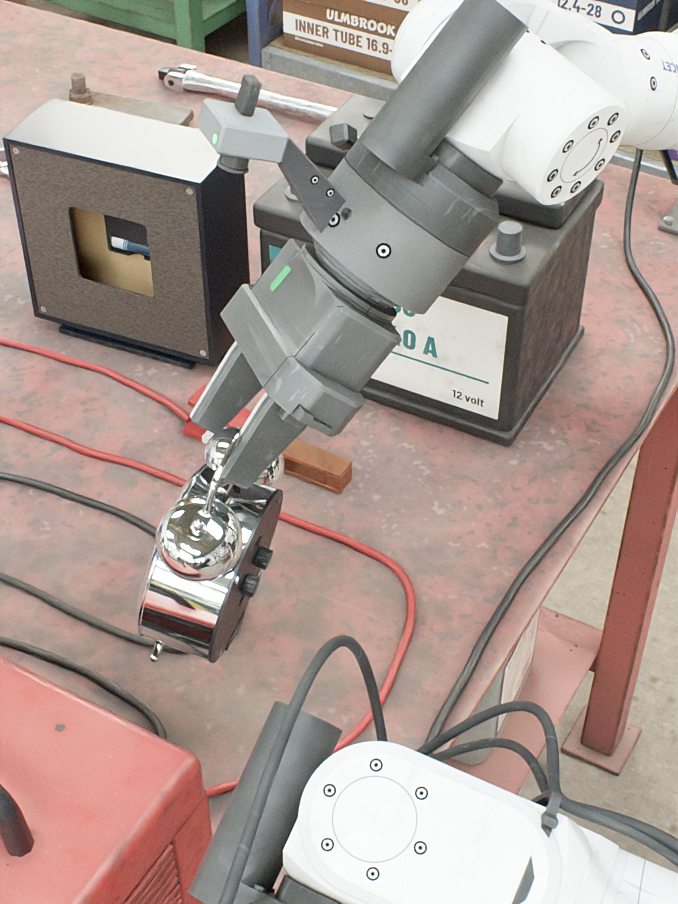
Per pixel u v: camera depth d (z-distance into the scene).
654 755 1.965
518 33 0.672
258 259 1.349
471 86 0.679
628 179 1.453
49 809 0.716
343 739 0.922
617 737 1.933
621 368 1.219
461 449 1.142
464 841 0.556
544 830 0.556
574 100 0.684
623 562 1.707
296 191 0.714
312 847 0.564
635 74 0.776
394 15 3.125
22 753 0.742
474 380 1.121
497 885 0.549
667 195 1.429
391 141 0.686
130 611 1.015
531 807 0.561
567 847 0.557
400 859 0.557
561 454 1.137
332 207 0.724
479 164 0.719
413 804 0.563
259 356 0.760
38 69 1.650
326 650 0.571
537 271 1.047
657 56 0.803
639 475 1.608
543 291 1.087
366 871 0.557
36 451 1.145
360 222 0.720
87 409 1.184
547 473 1.120
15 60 1.668
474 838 0.556
